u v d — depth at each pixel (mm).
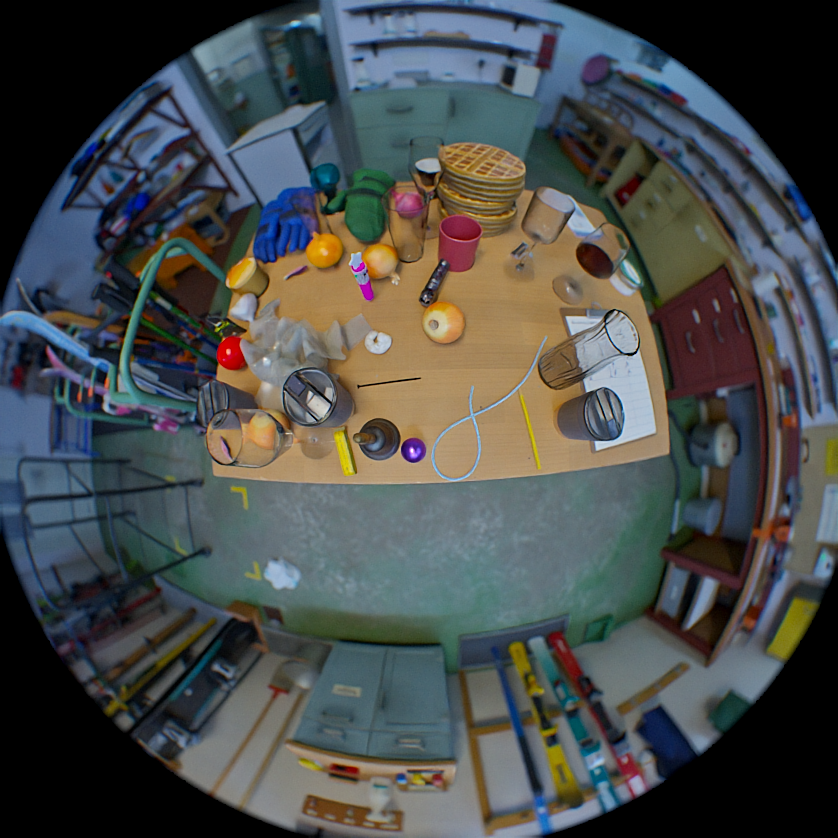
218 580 1084
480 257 475
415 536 1143
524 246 478
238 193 1223
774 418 344
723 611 474
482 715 652
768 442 393
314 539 1135
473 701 773
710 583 617
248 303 420
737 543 620
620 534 1132
